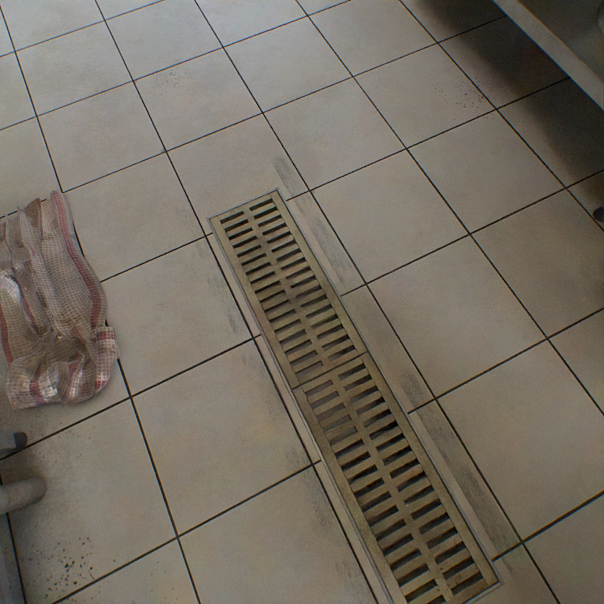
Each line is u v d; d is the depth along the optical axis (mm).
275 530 645
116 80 1001
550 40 749
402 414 703
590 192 850
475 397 709
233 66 1007
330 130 927
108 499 668
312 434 715
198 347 755
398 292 782
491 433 687
